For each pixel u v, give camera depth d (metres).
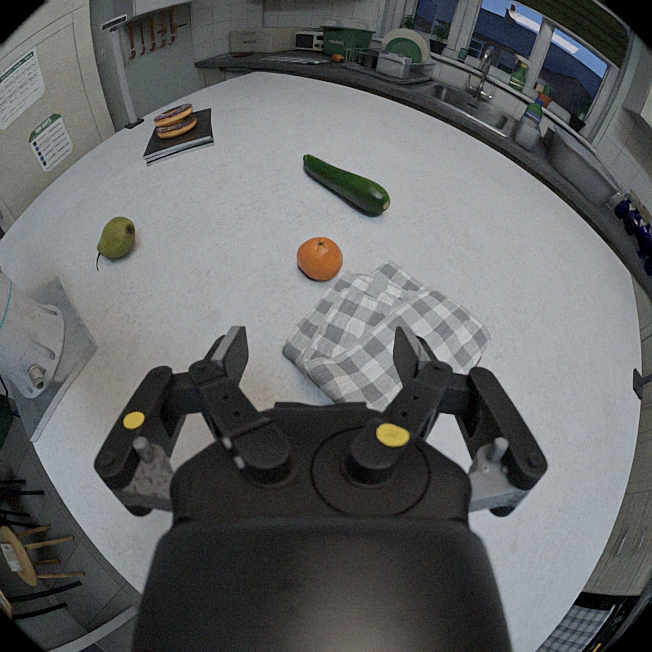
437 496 0.057
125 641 0.387
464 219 0.463
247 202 0.433
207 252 0.382
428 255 0.411
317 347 0.307
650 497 0.382
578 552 0.197
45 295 0.311
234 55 1.032
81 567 0.602
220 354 0.118
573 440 0.292
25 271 0.348
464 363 0.297
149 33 0.617
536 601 0.167
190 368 0.105
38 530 0.535
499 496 0.060
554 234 0.501
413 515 0.053
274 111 0.619
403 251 0.409
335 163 0.501
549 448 0.288
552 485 0.263
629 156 0.506
